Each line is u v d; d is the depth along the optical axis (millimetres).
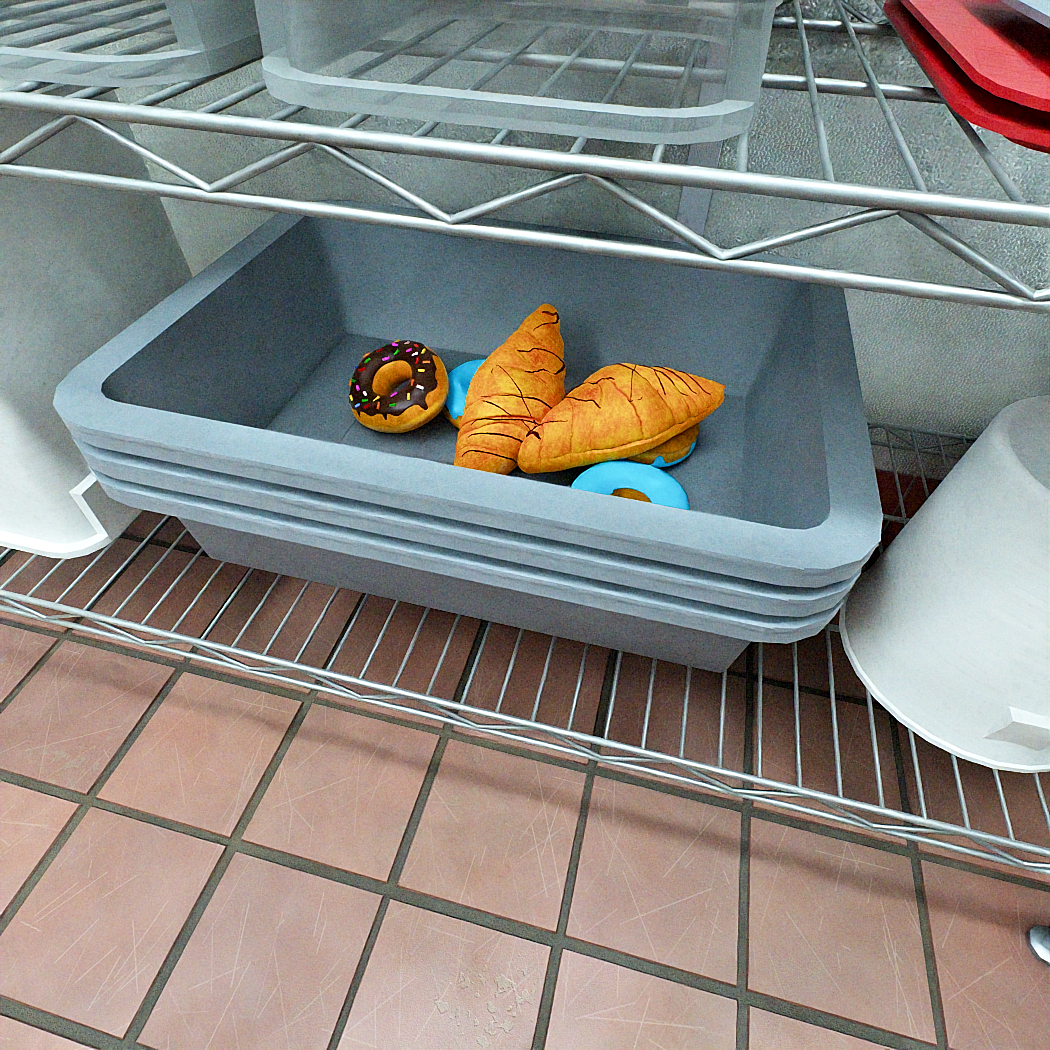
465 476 401
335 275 711
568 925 573
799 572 359
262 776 657
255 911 575
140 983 537
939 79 261
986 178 581
